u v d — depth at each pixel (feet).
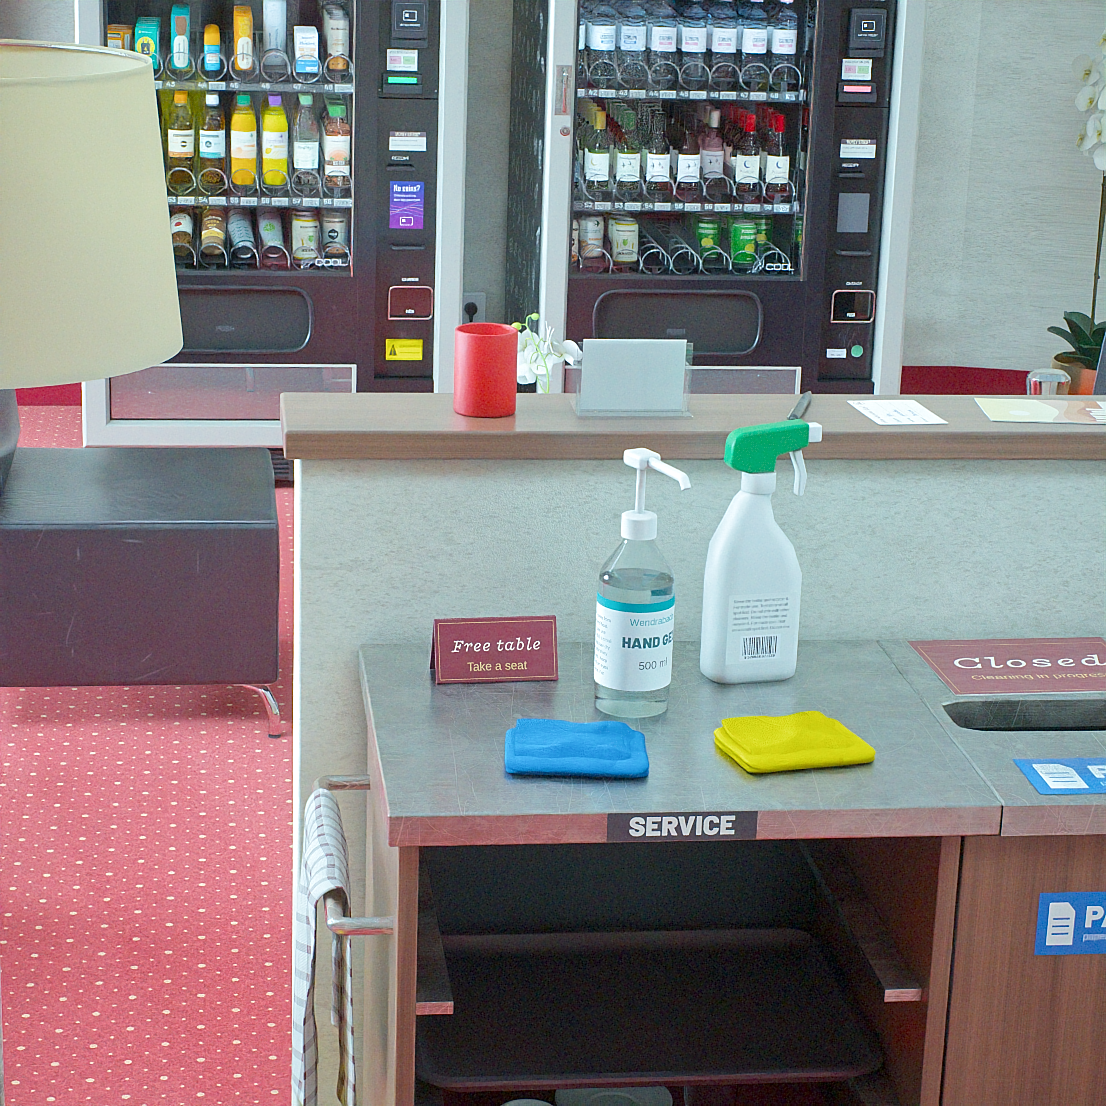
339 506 8.428
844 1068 7.896
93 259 7.069
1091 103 23.088
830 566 8.704
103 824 14.814
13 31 23.547
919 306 25.375
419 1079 7.890
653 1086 7.883
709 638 8.227
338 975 8.417
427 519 8.479
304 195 21.698
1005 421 8.733
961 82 24.790
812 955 8.735
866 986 8.257
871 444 8.547
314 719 8.627
